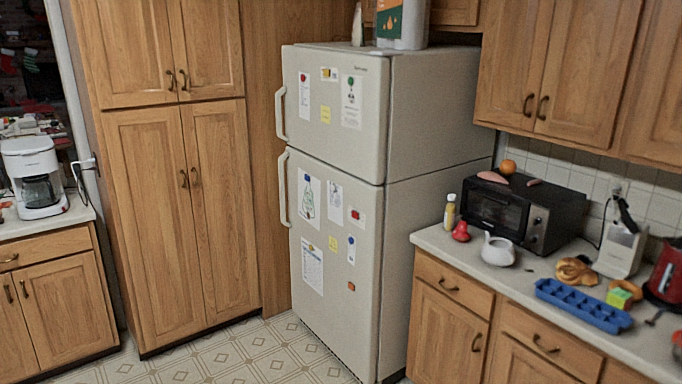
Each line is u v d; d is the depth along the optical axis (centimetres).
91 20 177.1
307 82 203.6
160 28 192.8
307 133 213.3
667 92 133.5
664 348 129.8
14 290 203.4
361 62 169.1
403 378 236.5
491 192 186.7
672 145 134.7
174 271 231.4
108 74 186.4
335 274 219.6
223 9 206.8
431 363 203.0
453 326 185.9
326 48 198.0
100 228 244.2
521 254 179.8
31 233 199.8
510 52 172.0
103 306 230.0
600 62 146.7
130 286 221.8
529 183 188.5
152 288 227.5
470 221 199.4
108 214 222.2
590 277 158.4
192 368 241.6
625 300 142.3
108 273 254.2
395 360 224.5
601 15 143.2
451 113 192.8
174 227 224.3
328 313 234.4
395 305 210.5
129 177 204.6
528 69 168.1
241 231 248.9
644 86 137.4
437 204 206.3
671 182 164.5
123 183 203.1
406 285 210.9
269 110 238.1
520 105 173.8
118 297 261.9
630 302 145.4
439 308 191.5
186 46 202.1
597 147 154.7
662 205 168.5
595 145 153.1
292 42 234.1
